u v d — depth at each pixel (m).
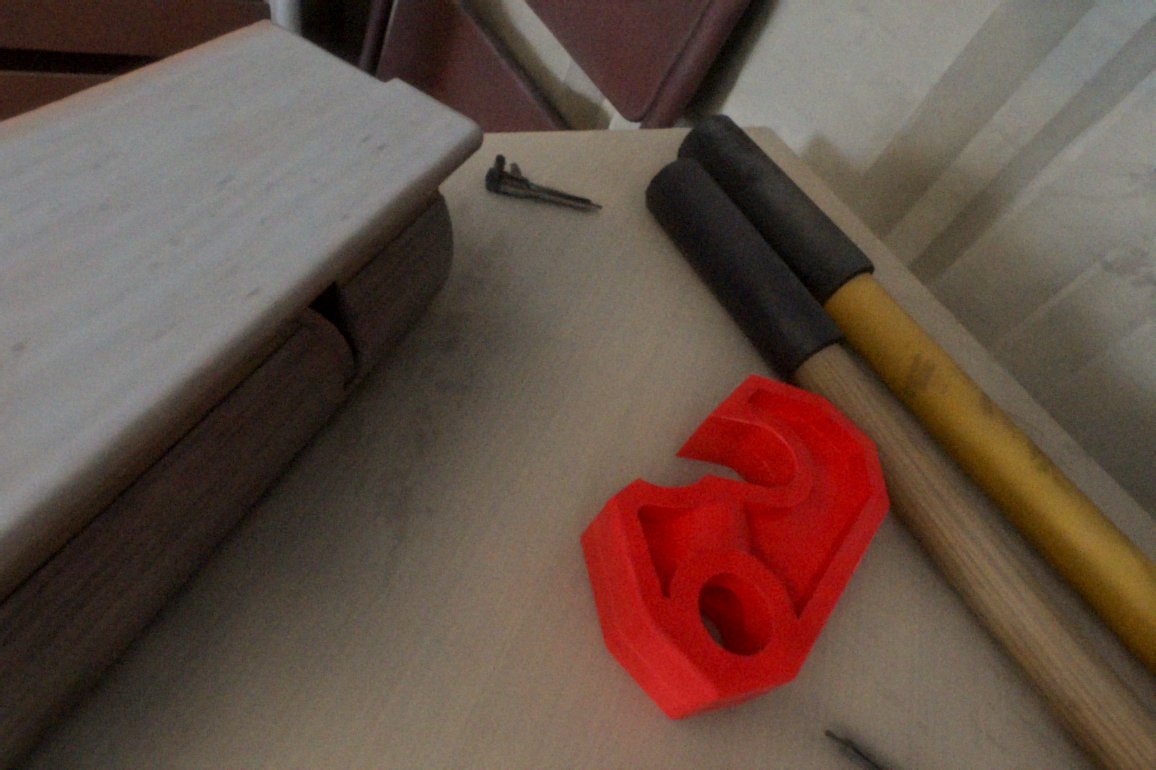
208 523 0.136
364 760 0.142
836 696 0.191
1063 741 0.209
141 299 0.109
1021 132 0.378
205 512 0.134
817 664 0.195
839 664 0.197
